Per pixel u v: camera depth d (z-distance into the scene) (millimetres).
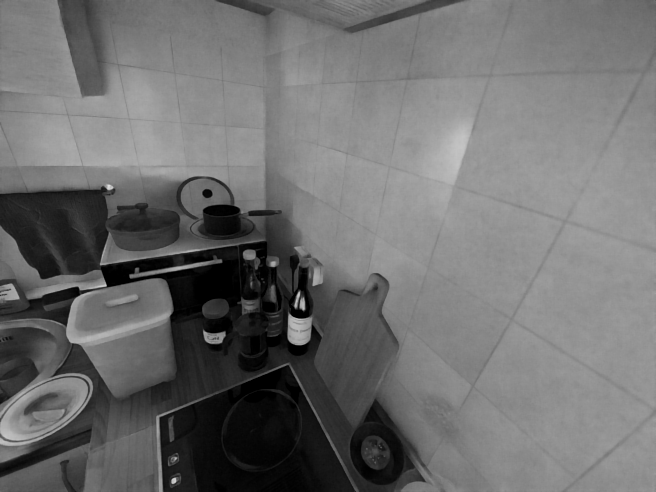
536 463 361
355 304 632
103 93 754
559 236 302
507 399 384
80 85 519
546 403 340
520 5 297
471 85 359
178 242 808
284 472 532
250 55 920
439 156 418
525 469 375
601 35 247
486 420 418
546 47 284
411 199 480
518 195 332
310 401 674
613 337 274
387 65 478
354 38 540
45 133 738
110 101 782
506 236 352
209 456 541
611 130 252
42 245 801
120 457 523
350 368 640
